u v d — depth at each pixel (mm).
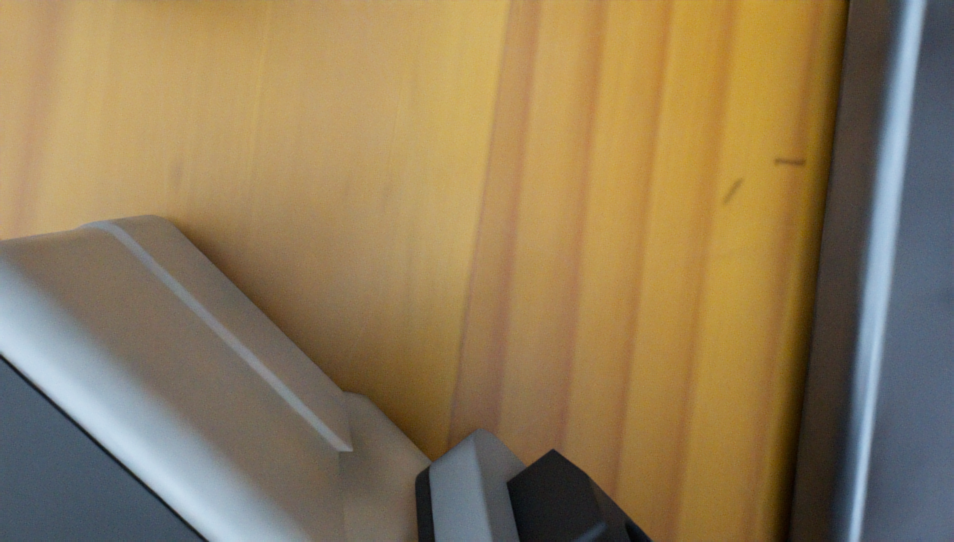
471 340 118
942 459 114
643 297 122
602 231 120
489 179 117
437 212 116
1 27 105
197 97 110
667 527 125
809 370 122
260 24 110
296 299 114
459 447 70
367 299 115
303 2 111
